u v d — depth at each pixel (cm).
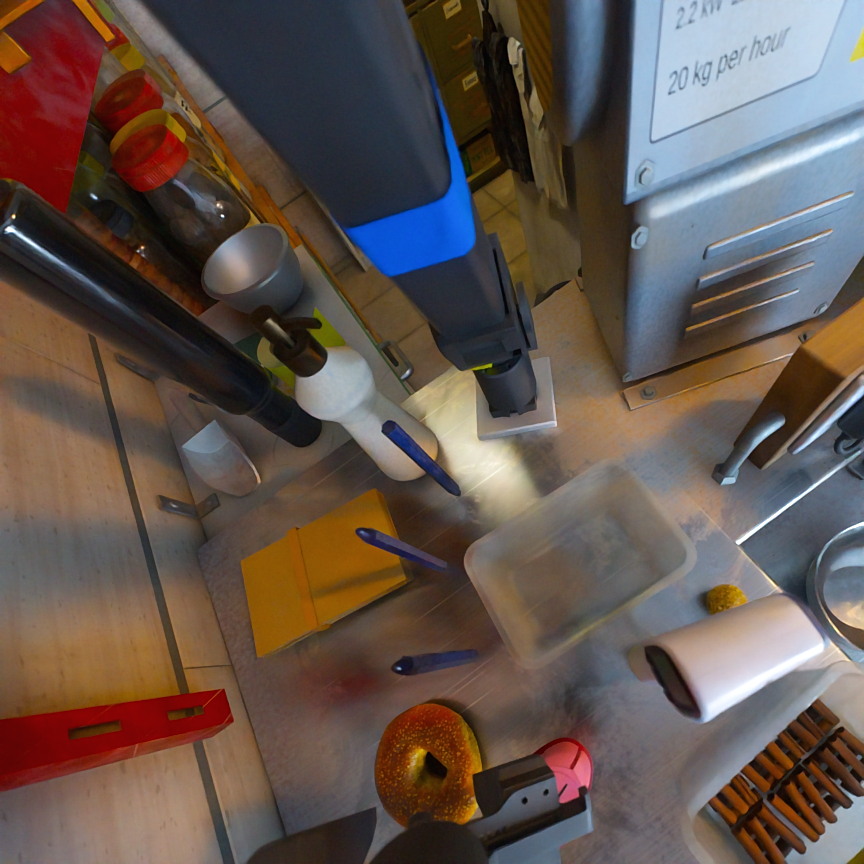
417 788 26.3
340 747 30.5
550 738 27.7
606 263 27.9
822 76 16.8
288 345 22.4
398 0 9.6
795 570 39.0
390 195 12.0
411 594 33.2
